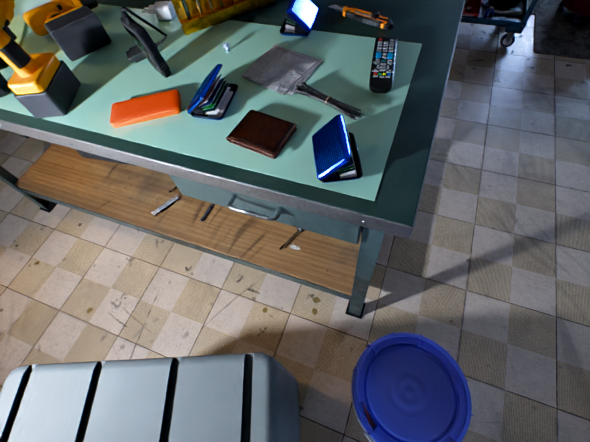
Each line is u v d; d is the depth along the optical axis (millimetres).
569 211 1383
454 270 1298
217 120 689
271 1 901
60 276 1441
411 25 801
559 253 1296
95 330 1304
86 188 1427
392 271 1319
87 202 1387
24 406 655
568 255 1288
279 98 707
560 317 1177
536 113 1674
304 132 650
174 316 1304
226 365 660
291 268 1154
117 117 699
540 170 1499
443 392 887
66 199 1405
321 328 1231
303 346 1204
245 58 791
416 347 948
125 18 660
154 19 922
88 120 726
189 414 622
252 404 621
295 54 774
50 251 1511
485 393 1080
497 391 1080
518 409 1050
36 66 692
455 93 1799
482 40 2010
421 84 692
